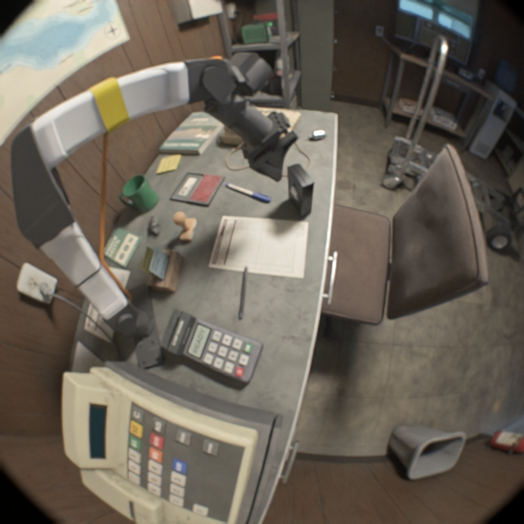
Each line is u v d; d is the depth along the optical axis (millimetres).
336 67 1675
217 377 384
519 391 575
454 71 1018
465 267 312
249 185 584
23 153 80
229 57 948
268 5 934
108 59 329
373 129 1791
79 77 275
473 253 297
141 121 588
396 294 605
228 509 150
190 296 463
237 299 452
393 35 1085
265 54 1421
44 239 140
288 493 432
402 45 1087
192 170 642
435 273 416
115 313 304
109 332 434
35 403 225
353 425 843
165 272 453
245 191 564
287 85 1092
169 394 294
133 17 292
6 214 209
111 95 136
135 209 602
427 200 511
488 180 1438
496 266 1073
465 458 385
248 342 379
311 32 1134
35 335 299
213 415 272
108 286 276
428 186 508
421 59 1031
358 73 1662
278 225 519
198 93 209
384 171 1530
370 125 1824
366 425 830
